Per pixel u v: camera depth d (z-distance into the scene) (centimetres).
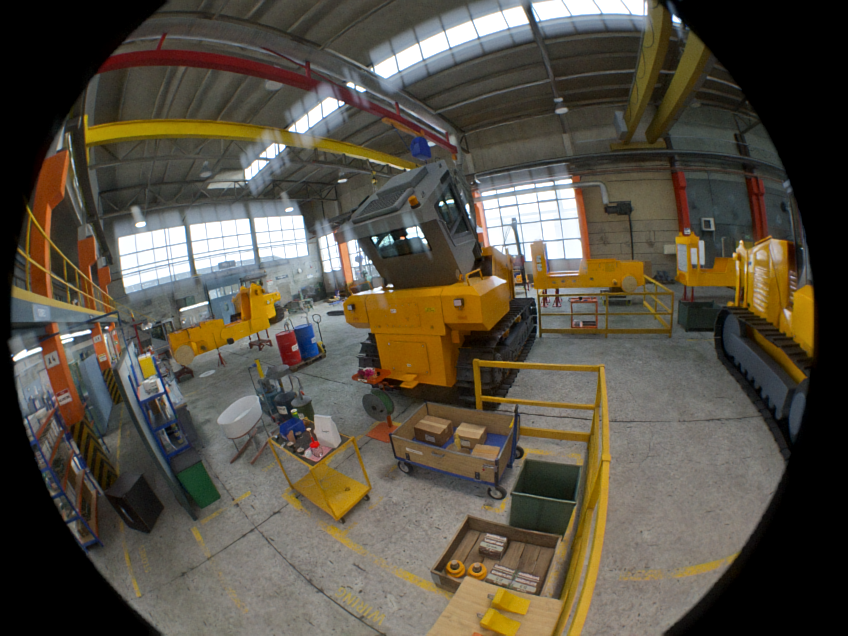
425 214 304.4
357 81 295.6
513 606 77.0
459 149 555.6
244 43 154.2
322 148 838.8
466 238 407.2
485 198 1401.6
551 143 1209.2
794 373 95.1
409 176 373.7
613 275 766.6
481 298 322.9
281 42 180.2
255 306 950.8
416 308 372.6
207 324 787.9
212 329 803.8
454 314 344.2
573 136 1126.0
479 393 323.8
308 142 793.8
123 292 1089.7
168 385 418.5
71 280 735.3
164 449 245.0
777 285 147.1
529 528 171.1
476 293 322.4
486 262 571.4
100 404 390.4
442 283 420.7
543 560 139.3
